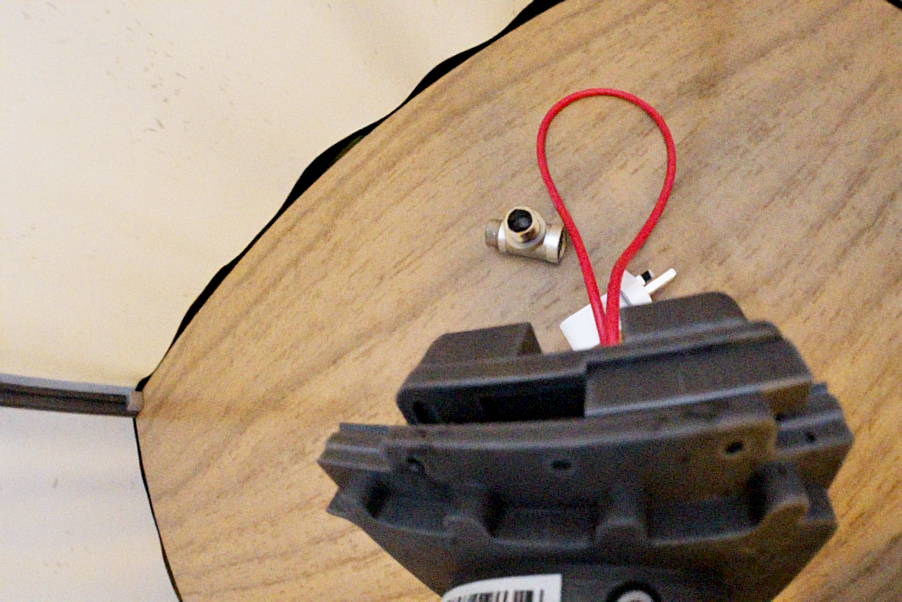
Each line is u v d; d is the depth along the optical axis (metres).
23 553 0.209
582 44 0.273
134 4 0.151
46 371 0.349
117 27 0.155
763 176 0.188
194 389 0.406
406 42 0.301
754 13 0.200
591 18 0.275
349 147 0.521
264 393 0.340
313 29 0.237
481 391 0.052
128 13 0.153
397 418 0.270
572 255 0.241
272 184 0.368
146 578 0.352
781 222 0.178
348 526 0.267
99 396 0.430
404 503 0.054
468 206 0.284
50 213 0.223
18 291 0.235
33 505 0.259
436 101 0.328
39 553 0.229
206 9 0.188
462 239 0.280
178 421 0.416
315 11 0.223
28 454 0.292
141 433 0.477
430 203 0.301
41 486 0.287
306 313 0.335
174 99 0.232
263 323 0.361
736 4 0.209
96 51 0.154
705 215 0.205
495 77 0.305
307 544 0.281
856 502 0.116
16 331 0.258
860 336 0.138
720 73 0.211
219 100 0.265
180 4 0.173
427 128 0.323
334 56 0.269
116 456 0.436
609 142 0.245
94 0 0.128
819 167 0.166
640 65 0.244
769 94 0.190
